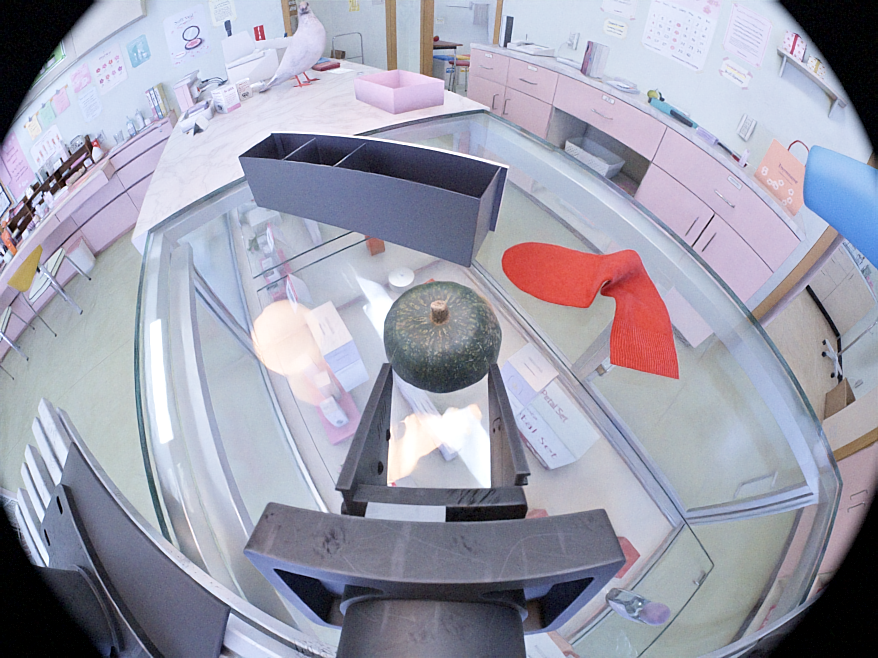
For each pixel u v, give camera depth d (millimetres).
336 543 61
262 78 752
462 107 485
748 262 775
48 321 1209
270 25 1496
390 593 57
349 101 511
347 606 64
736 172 664
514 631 52
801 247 684
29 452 82
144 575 74
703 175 802
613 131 1055
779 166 537
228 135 457
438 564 57
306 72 766
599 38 1039
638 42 882
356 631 51
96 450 827
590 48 887
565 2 1005
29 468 78
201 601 77
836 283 1254
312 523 66
